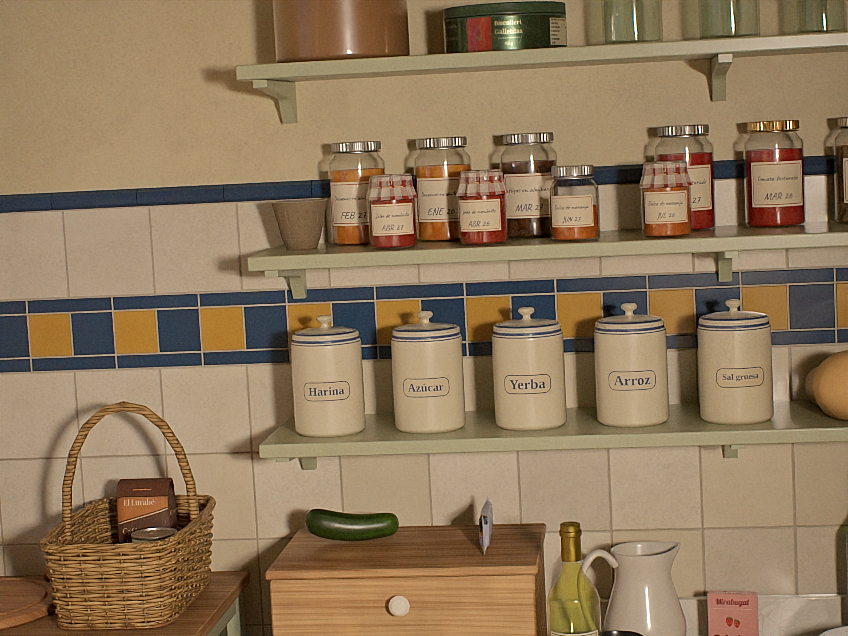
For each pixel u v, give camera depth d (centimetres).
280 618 269.0
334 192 284.6
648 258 290.0
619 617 275.3
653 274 290.4
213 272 298.7
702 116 287.2
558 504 296.3
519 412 273.6
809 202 286.0
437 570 264.9
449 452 270.8
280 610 268.9
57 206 299.8
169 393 301.9
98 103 298.5
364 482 299.7
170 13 295.3
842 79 284.0
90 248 300.7
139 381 302.3
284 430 286.1
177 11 295.2
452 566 265.6
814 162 284.5
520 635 265.0
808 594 293.1
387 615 267.0
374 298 296.2
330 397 276.3
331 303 297.1
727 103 286.5
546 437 268.8
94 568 267.2
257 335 299.0
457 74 291.0
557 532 297.0
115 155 299.1
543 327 272.8
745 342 268.1
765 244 261.8
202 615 275.4
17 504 307.3
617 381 271.8
